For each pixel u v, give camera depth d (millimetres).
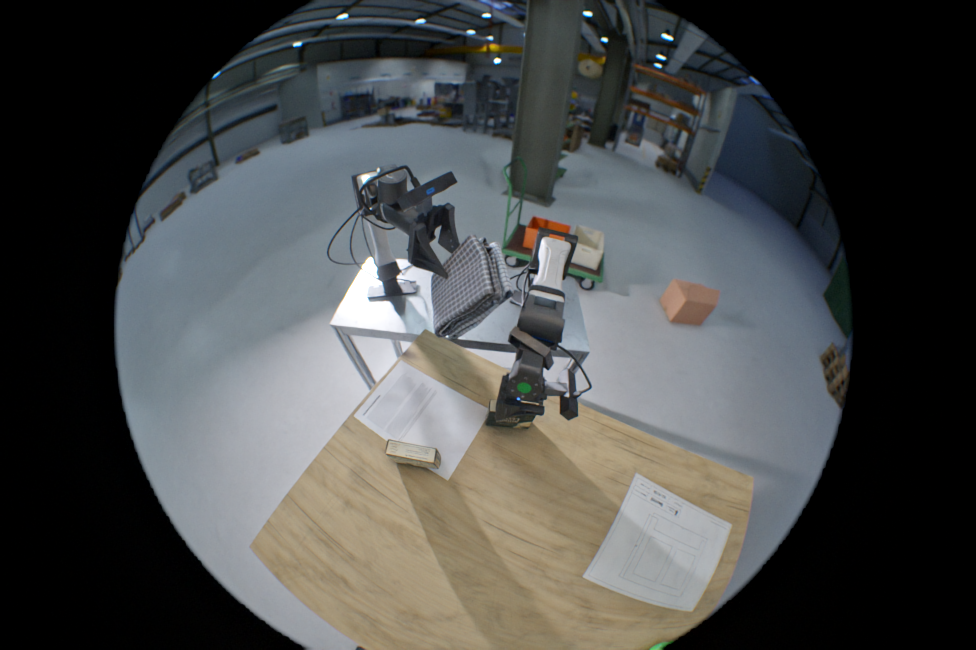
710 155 5341
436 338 810
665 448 602
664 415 1672
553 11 1701
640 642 235
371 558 412
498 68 17580
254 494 1110
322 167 5086
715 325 2340
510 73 17579
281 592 726
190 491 917
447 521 488
